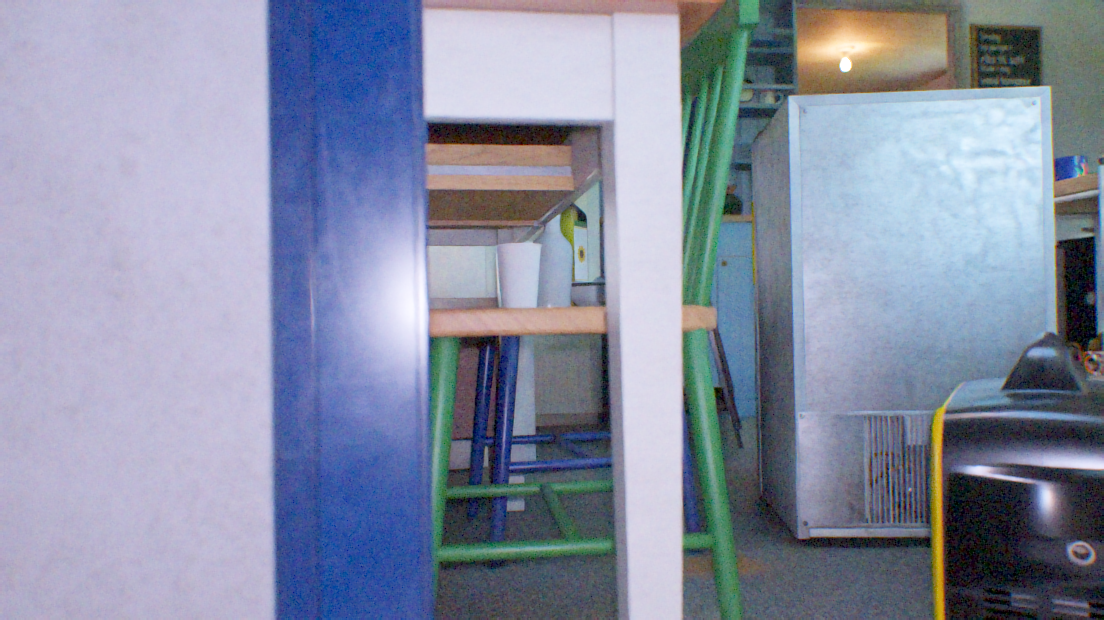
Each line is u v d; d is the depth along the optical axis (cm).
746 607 126.5
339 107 59.7
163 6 58.0
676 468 76.0
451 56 73.4
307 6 60.6
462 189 113.6
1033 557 94.9
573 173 116.0
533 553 96.7
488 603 130.4
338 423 59.3
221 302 58.2
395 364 60.0
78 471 56.7
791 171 160.0
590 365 348.6
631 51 75.5
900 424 157.7
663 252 75.8
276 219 60.0
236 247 58.4
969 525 98.5
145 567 57.2
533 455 251.7
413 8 62.5
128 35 57.6
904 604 126.6
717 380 364.0
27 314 56.4
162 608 57.3
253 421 58.4
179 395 57.7
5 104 56.4
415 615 59.9
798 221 159.8
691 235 114.4
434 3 72.3
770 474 186.9
